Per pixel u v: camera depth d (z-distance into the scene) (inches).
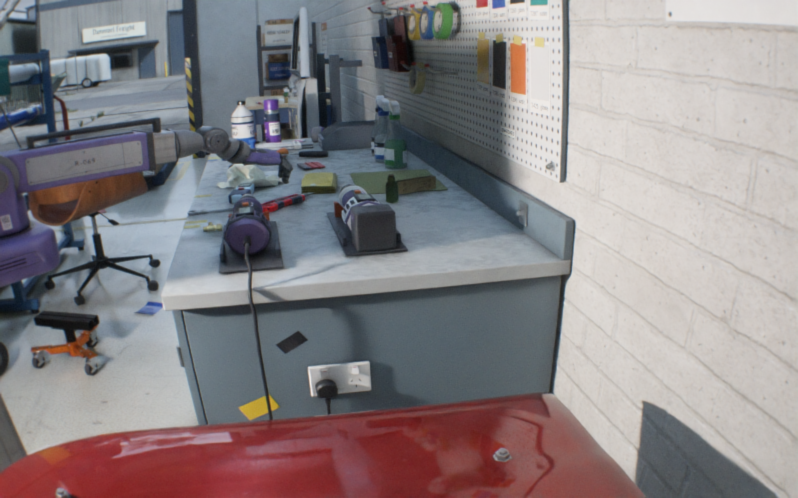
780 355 26.91
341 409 50.81
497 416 33.81
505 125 57.62
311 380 48.81
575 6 42.42
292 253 51.63
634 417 41.20
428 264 48.59
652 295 38.32
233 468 28.60
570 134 46.80
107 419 83.32
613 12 37.73
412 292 48.07
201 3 263.59
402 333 49.22
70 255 154.34
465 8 63.37
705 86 30.40
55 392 89.56
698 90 31.06
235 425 33.55
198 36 269.29
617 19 37.47
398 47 85.64
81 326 95.05
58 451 30.73
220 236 56.51
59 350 97.71
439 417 33.96
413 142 91.90
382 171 81.16
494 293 49.53
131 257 138.48
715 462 32.00
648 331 39.06
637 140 37.95
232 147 57.12
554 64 46.09
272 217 62.08
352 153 94.86
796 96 24.00
